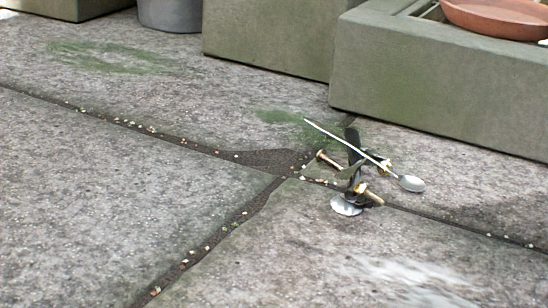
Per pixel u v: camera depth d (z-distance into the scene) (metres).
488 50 0.616
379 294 0.439
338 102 0.709
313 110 0.715
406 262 0.475
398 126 0.694
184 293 0.426
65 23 0.941
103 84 0.739
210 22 0.819
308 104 0.730
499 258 0.486
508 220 0.537
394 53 0.660
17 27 0.912
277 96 0.744
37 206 0.504
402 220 0.526
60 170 0.557
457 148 0.656
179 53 0.852
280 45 0.787
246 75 0.797
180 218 0.506
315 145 0.645
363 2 0.773
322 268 0.462
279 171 0.592
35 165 0.561
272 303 0.424
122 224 0.492
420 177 0.595
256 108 0.709
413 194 0.566
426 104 0.664
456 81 0.640
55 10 0.939
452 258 0.482
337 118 0.701
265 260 0.465
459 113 0.651
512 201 0.567
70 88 0.722
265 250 0.476
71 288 0.421
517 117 0.625
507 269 0.473
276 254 0.473
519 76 0.610
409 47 0.650
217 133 0.647
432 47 0.639
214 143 0.627
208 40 0.831
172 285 0.433
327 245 0.487
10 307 0.397
